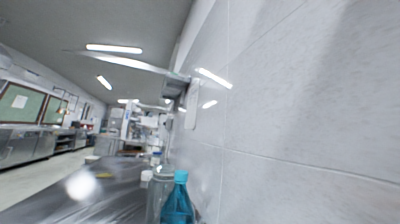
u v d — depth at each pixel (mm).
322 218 119
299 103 178
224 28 484
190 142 646
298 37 188
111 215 379
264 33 269
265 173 212
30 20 1535
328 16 143
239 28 376
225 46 450
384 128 92
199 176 472
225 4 515
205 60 644
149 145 8646
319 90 152
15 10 1414
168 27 2230
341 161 116
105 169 815
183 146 761
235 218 253
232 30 418
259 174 224
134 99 7315
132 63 2886
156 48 2837
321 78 150
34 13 1453
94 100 5868
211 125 453
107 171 785
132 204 472
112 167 884
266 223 184
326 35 146
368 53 106
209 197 374
